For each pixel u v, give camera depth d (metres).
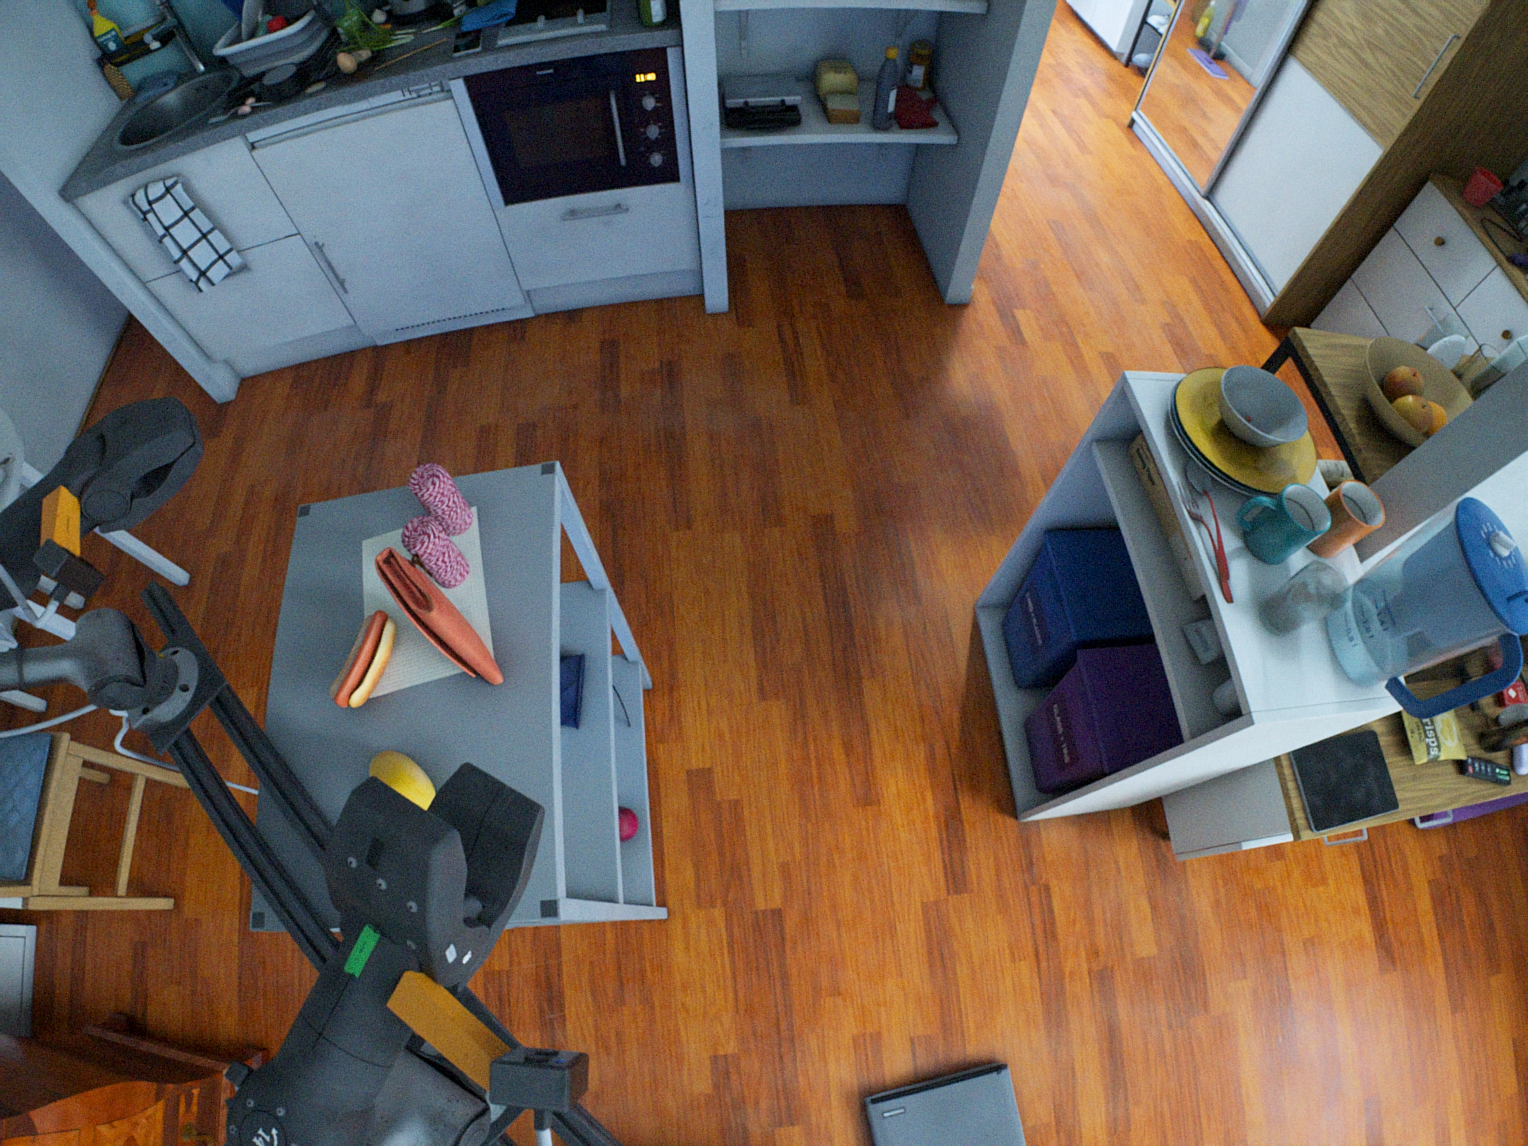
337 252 1.653
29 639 1.799
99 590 1.840
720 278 1.928
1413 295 1.540
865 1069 1.423
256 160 1.322
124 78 1.248
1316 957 1.446
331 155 1.367
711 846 1.575
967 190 1.697
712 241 1.790
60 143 1.160
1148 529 1.003
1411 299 1.552
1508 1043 1.334
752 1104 1.407
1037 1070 1.408
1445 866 1.492
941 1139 1.342
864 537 1.800
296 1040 0.320
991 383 1.961
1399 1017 1.385
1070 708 1.327
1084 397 1.947
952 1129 1.348
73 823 1.611
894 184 2.160
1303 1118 1.332
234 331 1.825
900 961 1.490
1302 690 0.758
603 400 1.961
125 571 1.856
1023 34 1.200
